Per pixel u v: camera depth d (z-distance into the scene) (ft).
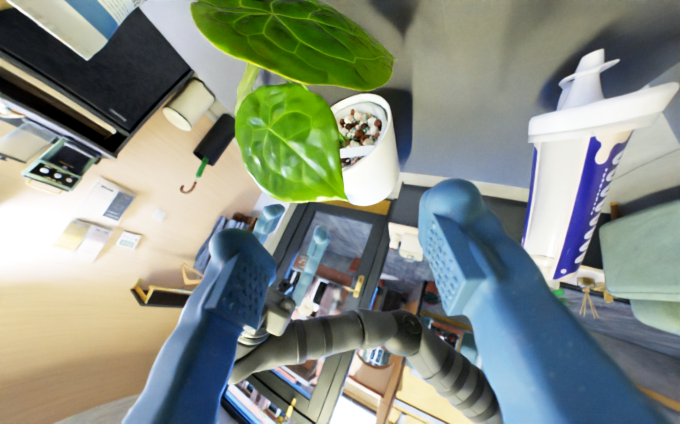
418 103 0.658
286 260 6.438
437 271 0.204
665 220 2.060
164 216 4.736
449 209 0.177
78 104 2.245
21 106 1.866
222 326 0.204
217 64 0.797
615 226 2.565
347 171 0.603
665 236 2.029
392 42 0.509
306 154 0.388
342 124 0.799
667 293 1.952
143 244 4.431
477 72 0.489
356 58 0.349
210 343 0.181
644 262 2.139
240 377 0.797
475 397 0.898
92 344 3.741
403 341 1.104
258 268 0.272
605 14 0.313
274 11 0.290
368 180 0.687
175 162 4.697
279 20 0.288
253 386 4.924
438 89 0.583
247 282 0.241
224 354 0.193
